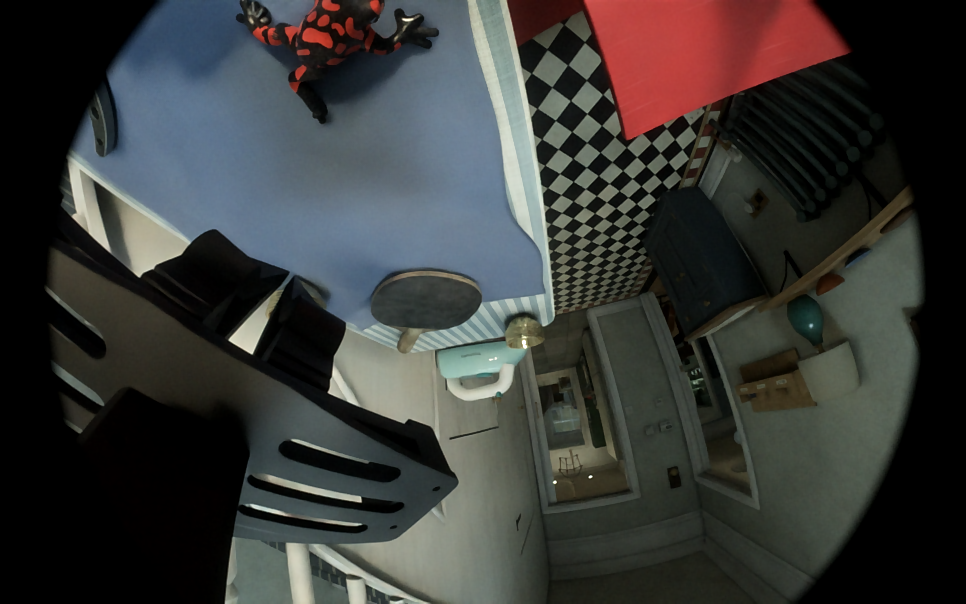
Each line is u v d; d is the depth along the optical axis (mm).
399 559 359
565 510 1984
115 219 112
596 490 3918
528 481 1822
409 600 325
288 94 105
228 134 110
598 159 1105
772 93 553
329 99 115
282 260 232
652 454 1998
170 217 143
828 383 468
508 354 584
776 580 545
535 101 844
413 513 66
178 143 99
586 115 902
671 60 158
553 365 5926
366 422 64
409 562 378
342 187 173
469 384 1076
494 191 197
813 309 573
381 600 676
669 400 2167
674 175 1195
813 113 379
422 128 144
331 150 144
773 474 831
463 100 131
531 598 1014
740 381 1194
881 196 279
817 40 88
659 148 1041
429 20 89
